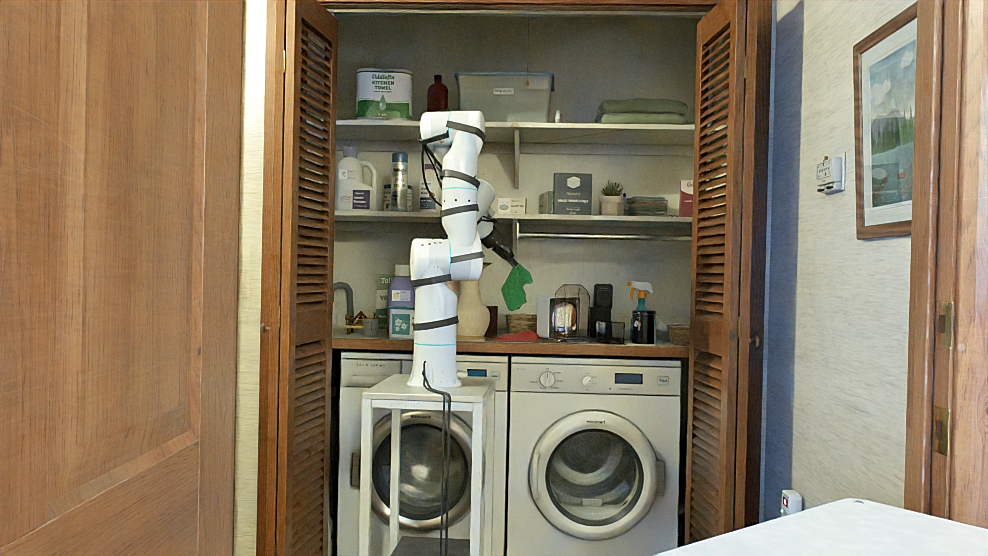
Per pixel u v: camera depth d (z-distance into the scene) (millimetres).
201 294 958
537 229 3555
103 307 722
